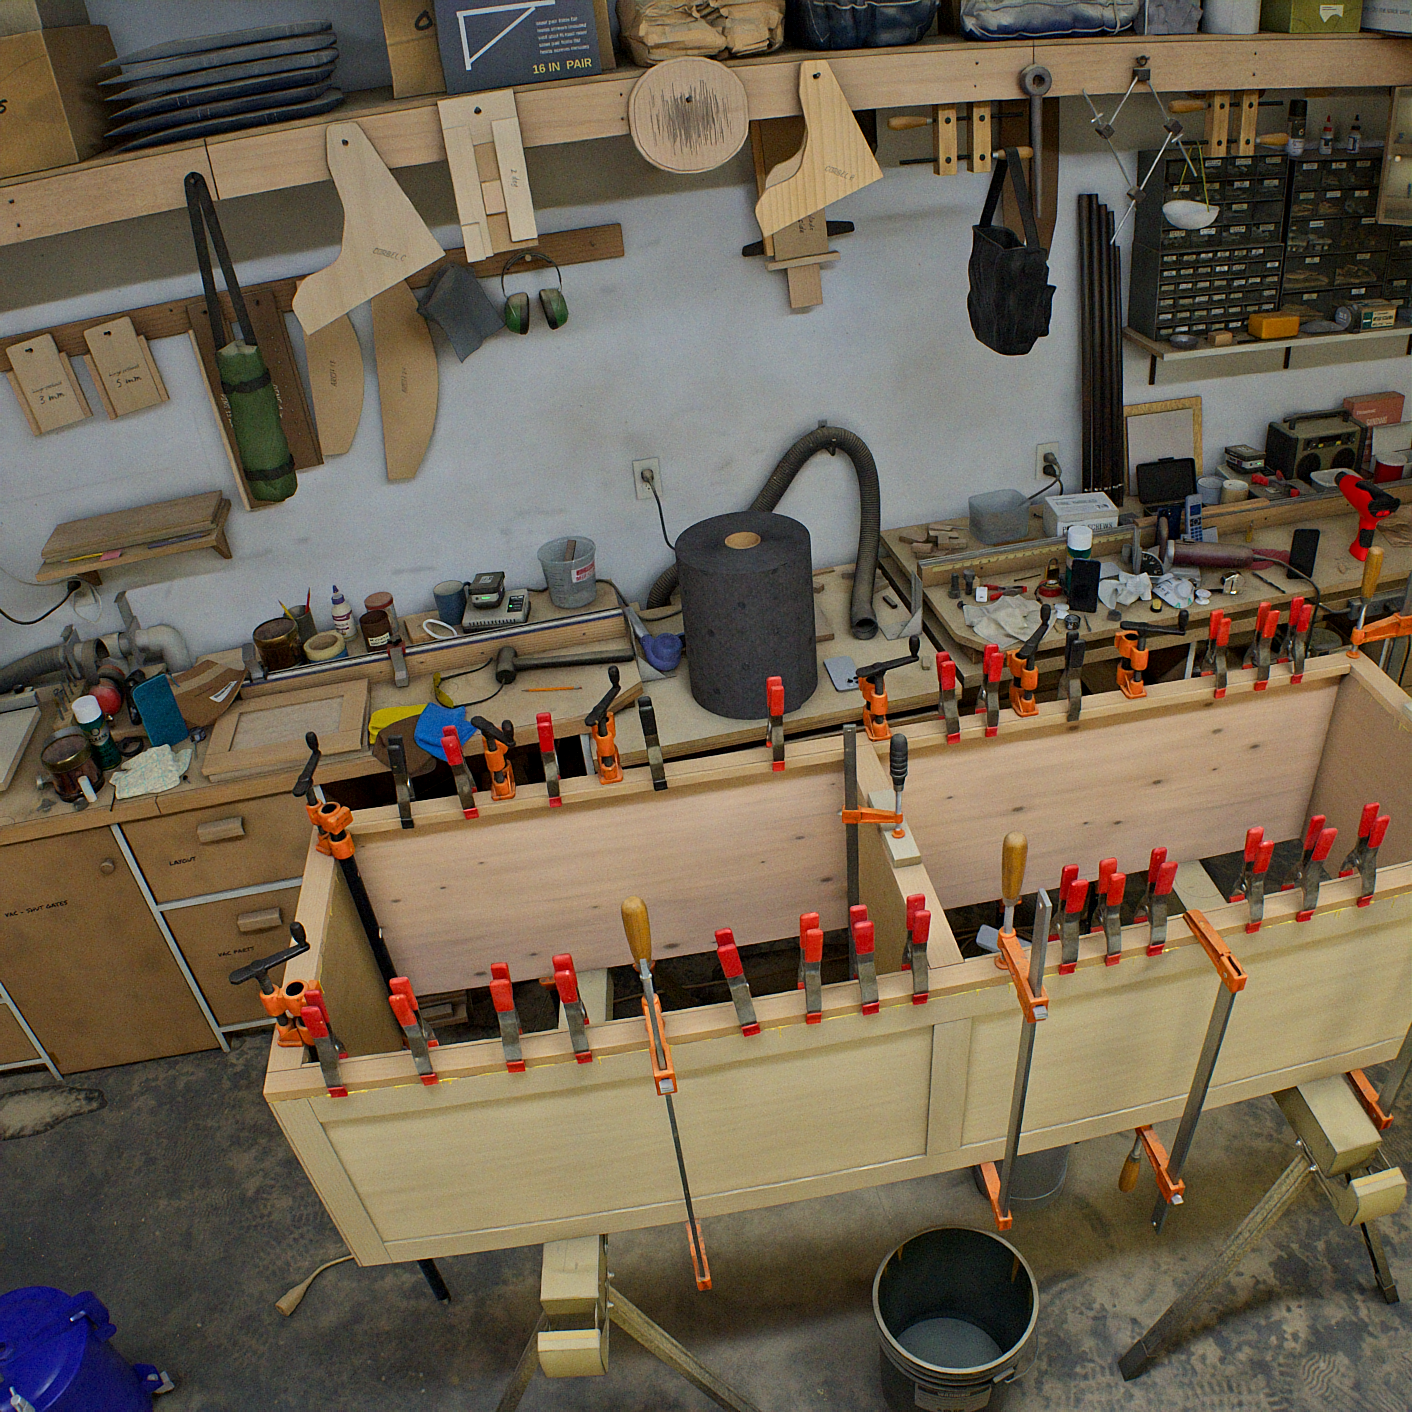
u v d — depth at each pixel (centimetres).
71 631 298.1
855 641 306.8
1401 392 356.8
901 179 289.0
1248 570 303.9
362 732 269.4
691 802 210.5
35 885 264.9
